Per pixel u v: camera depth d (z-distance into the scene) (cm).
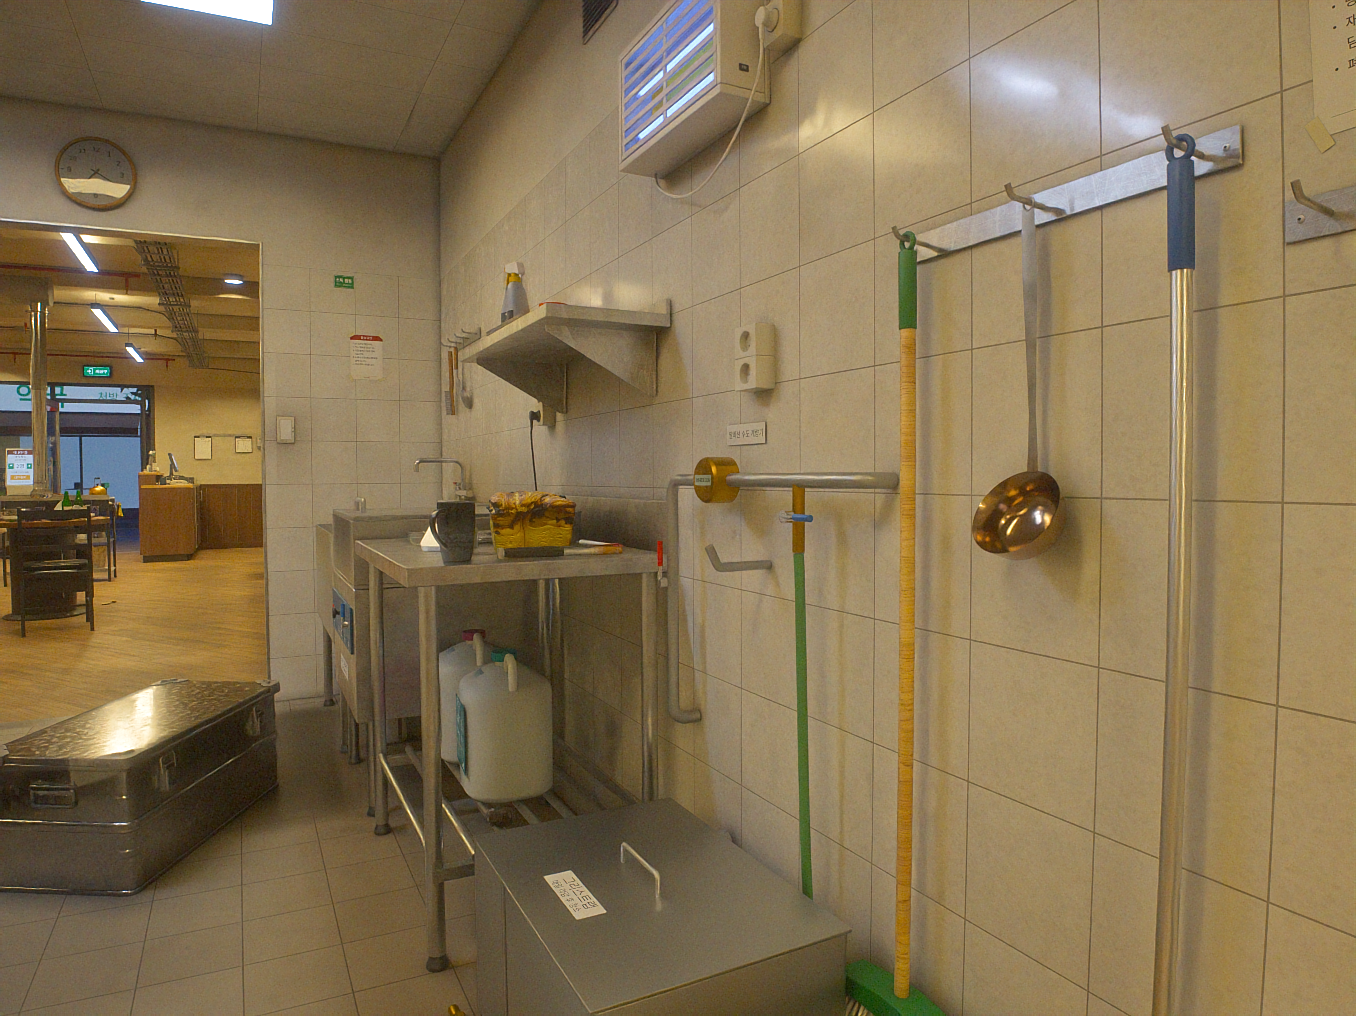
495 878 145.1
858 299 135.3
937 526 120.9
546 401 253.5
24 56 296.7
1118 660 95.7
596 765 240.1
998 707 111.5
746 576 167.0
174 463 1127.2
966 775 116.6
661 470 199.5
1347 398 74.5
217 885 207.2
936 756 121.7
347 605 254.4
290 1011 157.5
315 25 284.3
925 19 120.3
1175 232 82.8
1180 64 87.2
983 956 114.0
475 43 299.5
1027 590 107.0
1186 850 88.5
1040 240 104.0
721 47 150.7
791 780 154.4
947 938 120.0
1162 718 91.0
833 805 143.4
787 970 119.8
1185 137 82.4
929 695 122.8
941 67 117.8
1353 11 72.5
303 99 341.6
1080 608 100.1
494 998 148.3
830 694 143.7
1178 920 85.0
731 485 157.7
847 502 138.8
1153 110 90.2
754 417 163.3
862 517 135.5
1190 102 86.5
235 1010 157.3
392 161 400.4
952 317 117.5
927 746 123.3
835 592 142.1
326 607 330.4
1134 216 92.7
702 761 184.4
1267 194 80.0
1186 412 83.1
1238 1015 83.3
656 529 197.3
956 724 118.2
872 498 133.3
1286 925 79.3
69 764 198.5
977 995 114.9
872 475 126.1
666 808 172.0
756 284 161.7
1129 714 94.5
